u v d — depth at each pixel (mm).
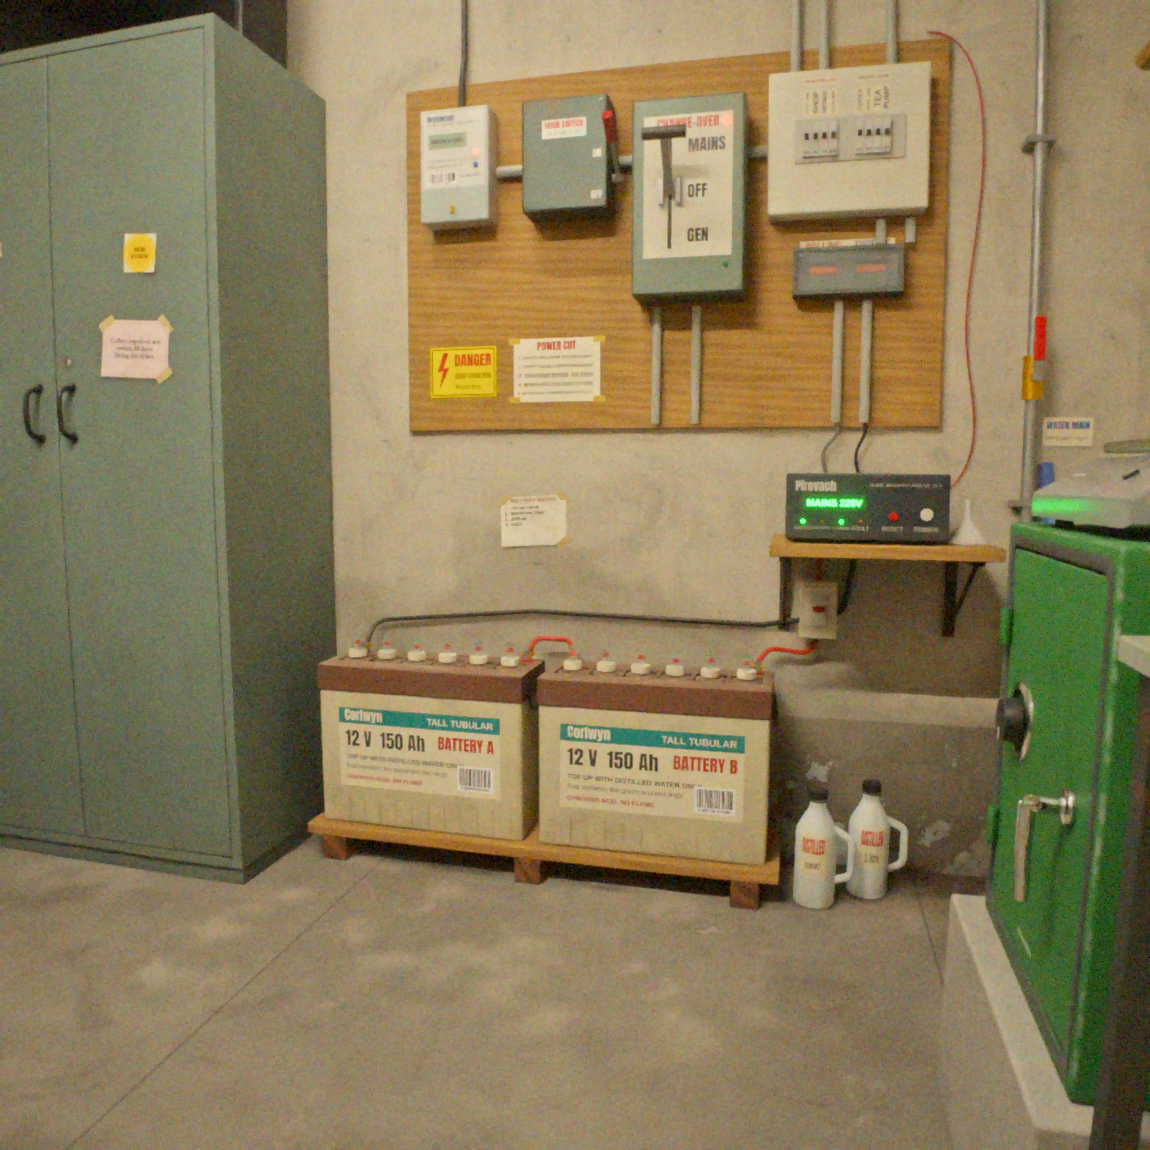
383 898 1868
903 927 1743
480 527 2163
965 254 1832
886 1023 1428
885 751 1986
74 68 1794
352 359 2198
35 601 1965
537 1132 1186
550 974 1582
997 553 1578
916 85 1751
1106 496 851
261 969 1585
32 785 2027
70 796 2002
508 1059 1343
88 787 1986
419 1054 1352
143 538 1873
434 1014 1458
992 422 1856
